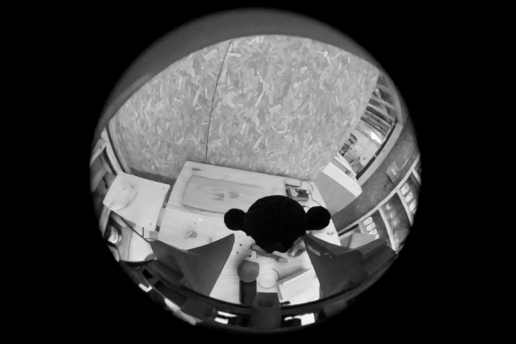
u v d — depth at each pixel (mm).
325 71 268
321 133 507
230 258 284
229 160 587
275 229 64
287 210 71
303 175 745
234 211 101
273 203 77
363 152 4510
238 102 379
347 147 5769
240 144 524
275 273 275
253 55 241
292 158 621
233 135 485
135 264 52
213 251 66
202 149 515
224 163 598
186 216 334
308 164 670
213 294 167
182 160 544
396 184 543
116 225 357
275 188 597
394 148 582
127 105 214
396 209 468
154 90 243
